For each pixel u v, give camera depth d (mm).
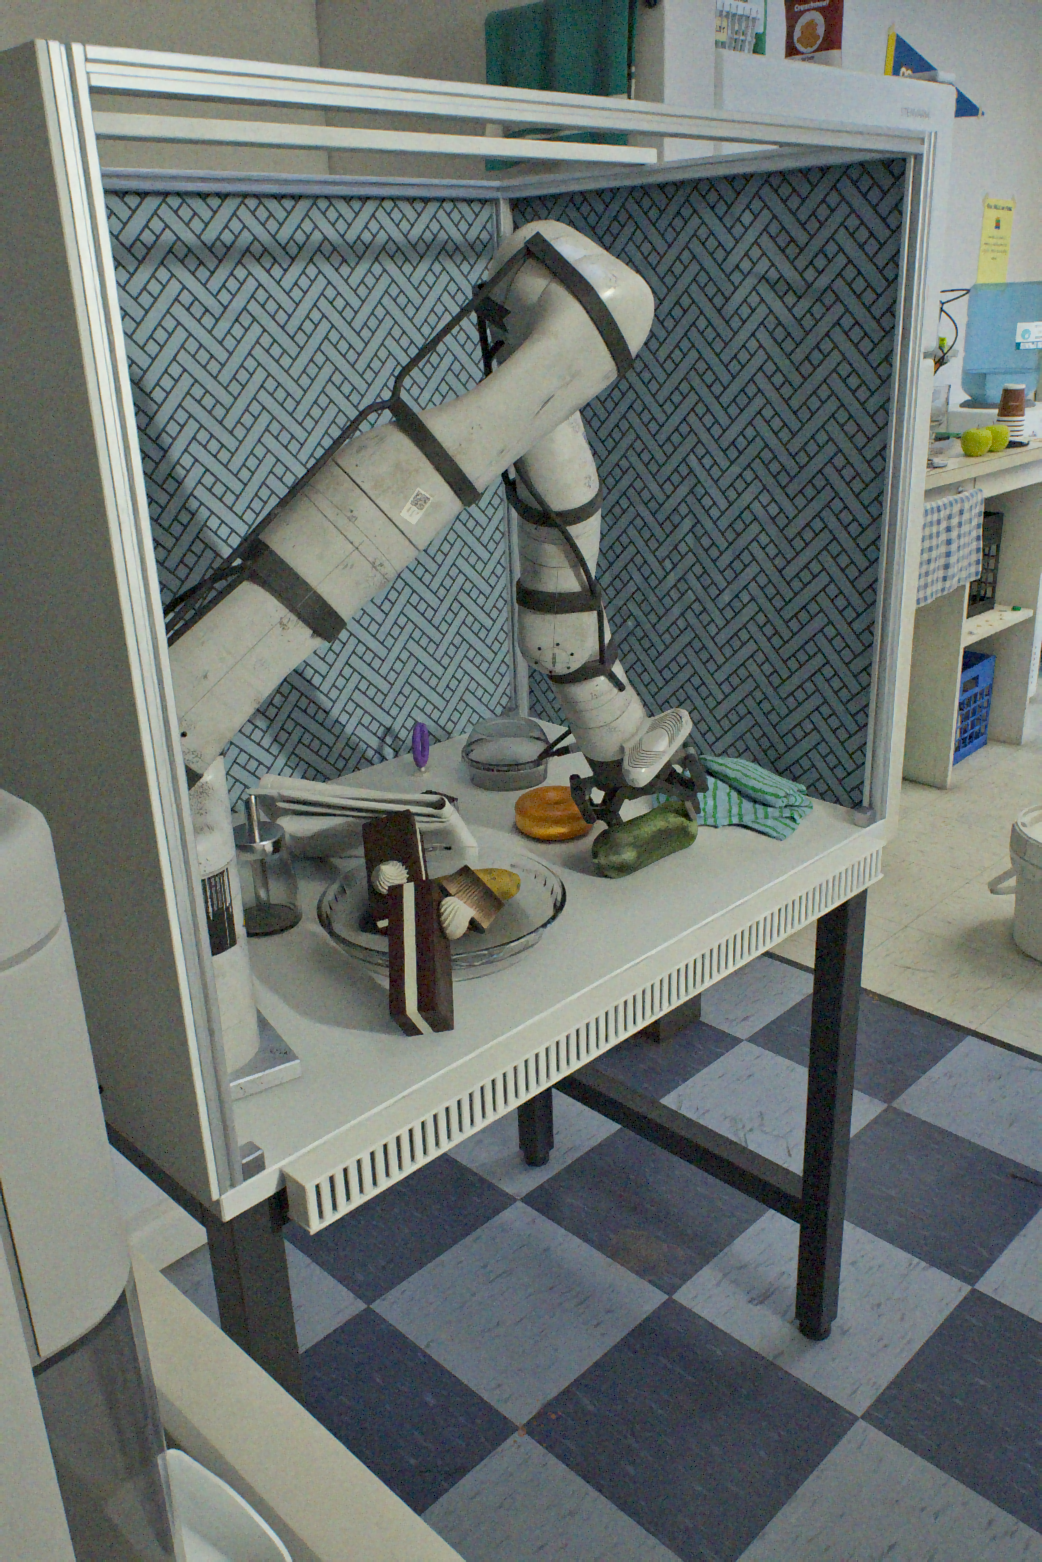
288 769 1590
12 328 730
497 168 2014
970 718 3725
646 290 867
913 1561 1423
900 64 3590
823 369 1359
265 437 1454
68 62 644
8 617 852
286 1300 973
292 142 1112
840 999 1519
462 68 2076
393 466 862
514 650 1813
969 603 3598
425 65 2131
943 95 2388
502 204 1592
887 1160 2067
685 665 1613
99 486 709
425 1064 1032
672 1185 2028
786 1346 1715
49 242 672
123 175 1251
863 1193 1995
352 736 1650
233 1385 703
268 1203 936
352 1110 978
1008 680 3804
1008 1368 1668
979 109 3945
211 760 904
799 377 1382
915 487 2659
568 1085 1950
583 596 1081
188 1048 840
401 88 780
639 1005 1146
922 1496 1498
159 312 1330
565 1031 1076
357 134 1155
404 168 2233
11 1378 346
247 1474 650
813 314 1349
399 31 2150
